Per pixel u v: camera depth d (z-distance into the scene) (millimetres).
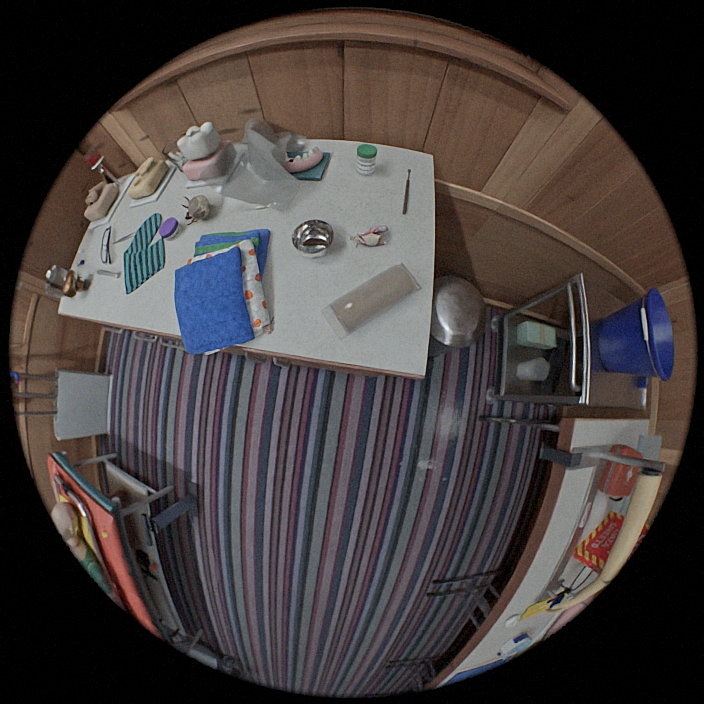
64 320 791
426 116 348
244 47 160
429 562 1104
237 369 1238
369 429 1214
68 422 760
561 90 149
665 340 337
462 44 168
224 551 1081
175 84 204
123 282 385
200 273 330
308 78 275
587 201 378
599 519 451
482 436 1216
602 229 433
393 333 380
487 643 372
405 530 1138
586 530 448
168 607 762
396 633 991
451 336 854
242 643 906
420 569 1096
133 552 849
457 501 1164
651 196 189
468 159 439
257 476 1165
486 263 900
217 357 1244
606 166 235
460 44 166
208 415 1201
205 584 1018
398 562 1104
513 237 682
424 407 1233
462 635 961
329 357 373
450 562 1102
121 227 407
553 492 505
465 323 851
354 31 154
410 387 1245
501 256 818
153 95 205
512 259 811
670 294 406
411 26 175
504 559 1094
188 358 1238
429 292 390
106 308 377
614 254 494
